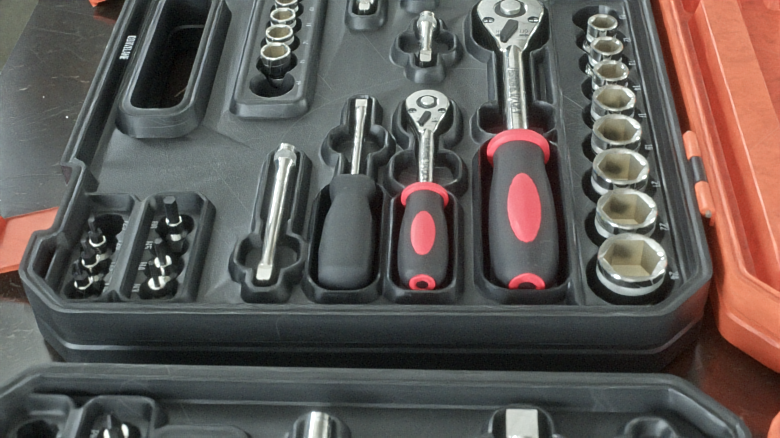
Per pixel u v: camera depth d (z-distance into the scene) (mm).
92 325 536
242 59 690
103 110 661
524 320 521
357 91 674
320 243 561
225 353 546
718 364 552
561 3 728
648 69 665
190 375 502
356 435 489
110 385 504
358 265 544
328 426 479
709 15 707
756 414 529
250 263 568
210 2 739
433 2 736
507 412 483
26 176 677
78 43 782
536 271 541
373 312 524
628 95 633
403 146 632
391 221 577
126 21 718
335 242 553
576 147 620
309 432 474
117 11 811
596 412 493
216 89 681
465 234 579
